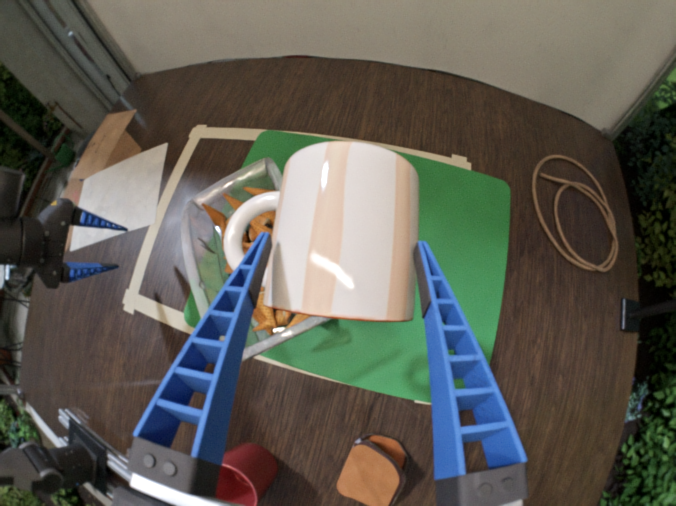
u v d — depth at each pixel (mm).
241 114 535
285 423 362
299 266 130
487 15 362
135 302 432
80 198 524
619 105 375
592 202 419
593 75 359
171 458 57
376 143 483
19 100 1548
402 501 310
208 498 56
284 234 140
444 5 375
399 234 136
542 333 365
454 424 70
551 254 400
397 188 138
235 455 295
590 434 297
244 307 105
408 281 139
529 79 455
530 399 337
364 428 353
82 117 1485
